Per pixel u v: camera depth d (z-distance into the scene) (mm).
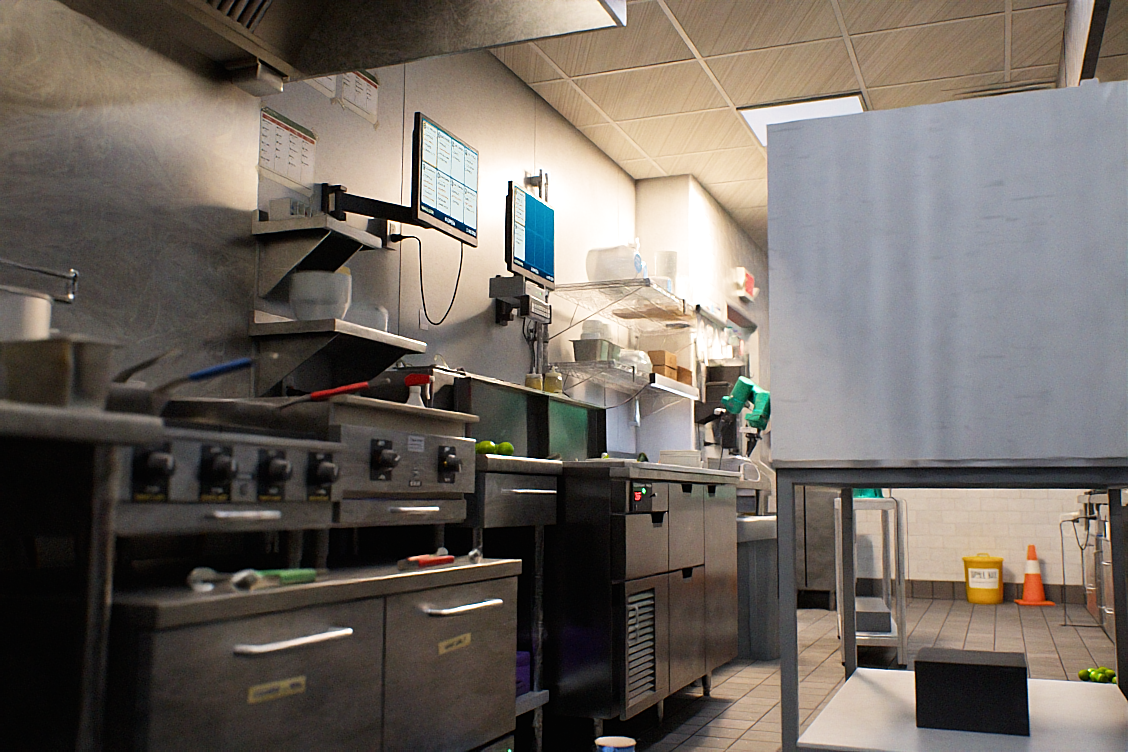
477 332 4517
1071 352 2425
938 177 2571
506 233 4230
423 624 2241
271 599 1764
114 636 1554
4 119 2378
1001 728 2662
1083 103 2468
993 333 2491
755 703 4274
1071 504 8608
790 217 2691
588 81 5067
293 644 1753
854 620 3685
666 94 5224
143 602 1550
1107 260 2410
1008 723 2657
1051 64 4829
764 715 4046
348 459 2220
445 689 2319
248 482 1891
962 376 2500
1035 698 3150
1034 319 2456
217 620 1671
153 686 1527
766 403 5677
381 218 3618
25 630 1618
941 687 2722
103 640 1478
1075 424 2407
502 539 3343
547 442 4178
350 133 3671
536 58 4807
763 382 8283
